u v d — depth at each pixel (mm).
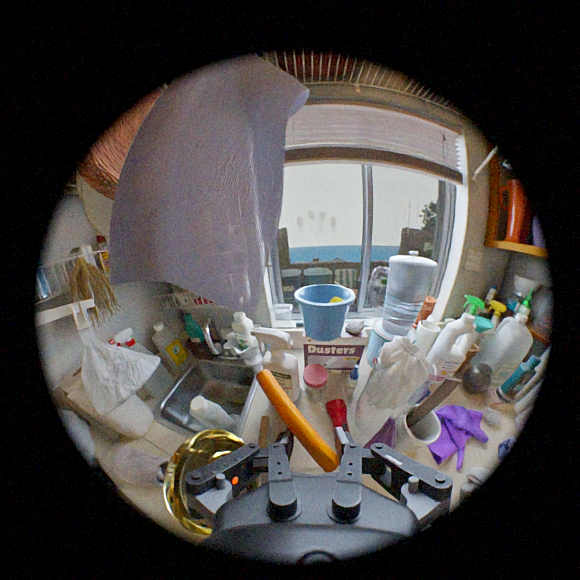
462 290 408
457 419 185
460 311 446
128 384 169
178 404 399
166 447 214
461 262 359
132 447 174
